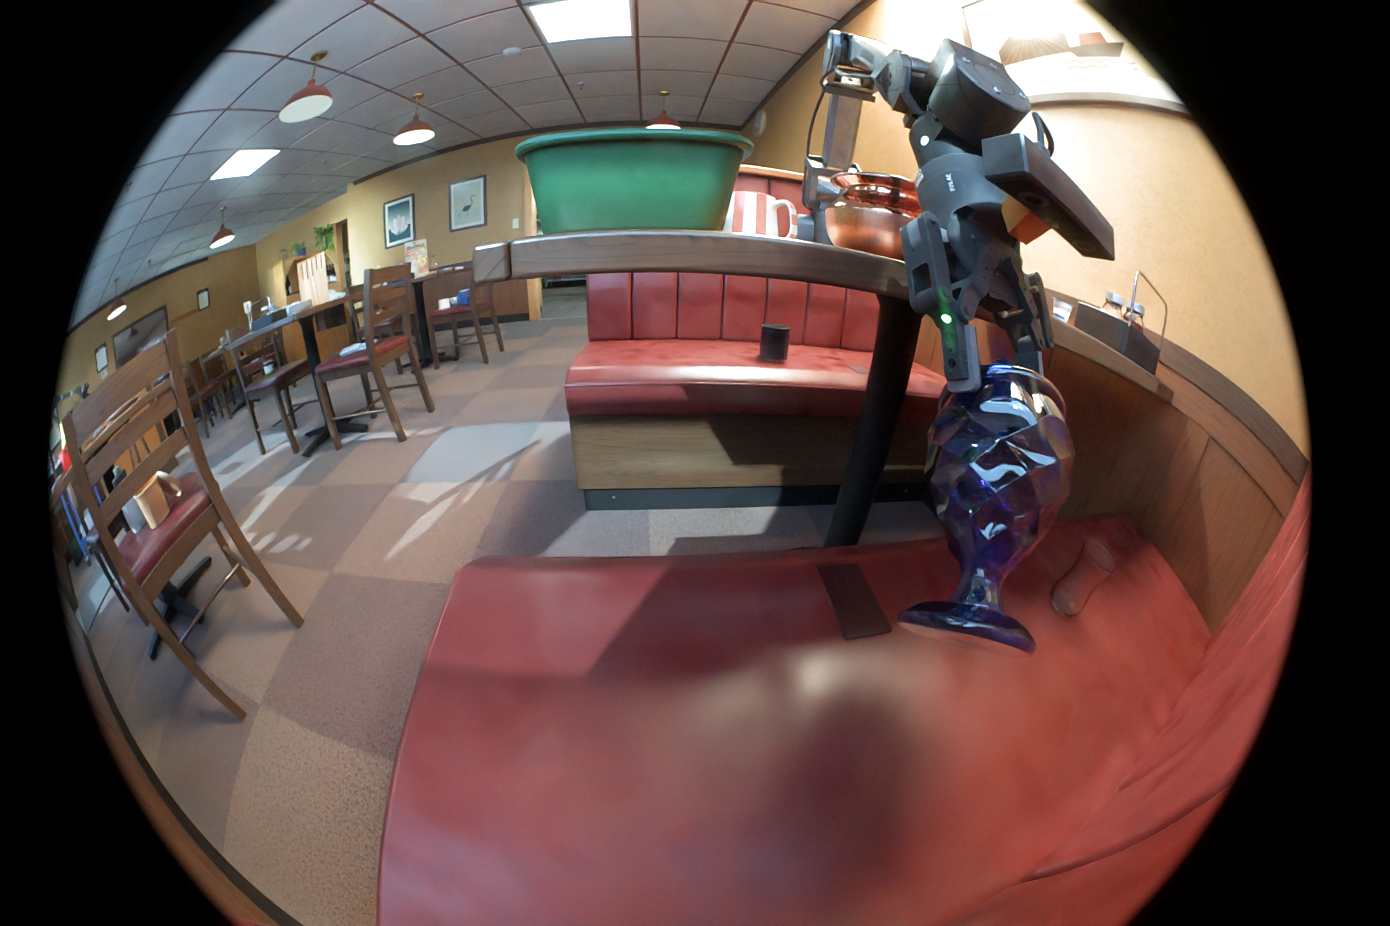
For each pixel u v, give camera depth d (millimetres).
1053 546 387
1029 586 334
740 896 141
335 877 216
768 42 1313
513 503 1209
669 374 929
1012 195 112
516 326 3941
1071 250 488
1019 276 163
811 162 471
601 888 143
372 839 329
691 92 2280
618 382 913
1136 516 423
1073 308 540
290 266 2667
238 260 2582
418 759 193
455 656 273
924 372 1117
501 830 166
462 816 167
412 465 1394
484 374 2409
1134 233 275
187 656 277
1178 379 276
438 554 986
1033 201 104
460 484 1290
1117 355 261
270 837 194
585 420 996
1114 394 471
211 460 1422
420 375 1741
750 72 1800
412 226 3328
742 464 1105
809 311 1233
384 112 1472
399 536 1032
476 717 233
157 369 213
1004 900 71
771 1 841
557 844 165
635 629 314
